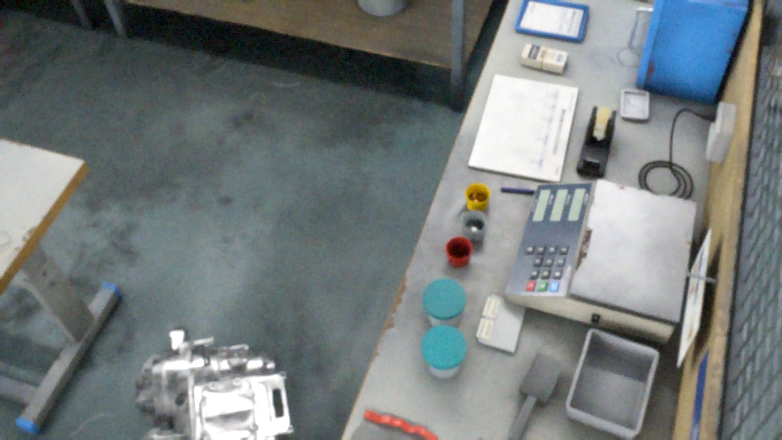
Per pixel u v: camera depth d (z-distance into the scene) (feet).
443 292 5.418
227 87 11.139
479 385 5.262
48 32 12.016
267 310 9.017
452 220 6.052
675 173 6.172
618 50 7.036
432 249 5.907
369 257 9.367
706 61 6.291
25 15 12.276
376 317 8.896
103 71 11.455
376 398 5.244
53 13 12.271
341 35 10.692
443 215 6.083
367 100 10.858
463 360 5.372
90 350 8.832
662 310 5.142
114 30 11.967
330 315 8.939
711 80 6.416
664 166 6.237
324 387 8.436
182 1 11.274
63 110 11.035
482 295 5.658
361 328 8.824
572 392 5.014
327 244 9.504
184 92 11.123
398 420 5.119
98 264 9.500
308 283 9.199
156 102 11.036
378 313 8.924
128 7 12.266
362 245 9.471
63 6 12.358
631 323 5.249
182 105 10.977
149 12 12.172
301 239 9.566
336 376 8.503
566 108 6.619
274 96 10.991
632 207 5.628
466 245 5.825
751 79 5.426
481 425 5.102
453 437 5.065
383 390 5.275
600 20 7.276
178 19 12.042
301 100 10.920
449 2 10.976
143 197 10.063
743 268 4.918
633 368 5.268
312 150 10.382
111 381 8.599
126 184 10.201
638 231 5.507
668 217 5.563
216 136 10.609
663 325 5.146
